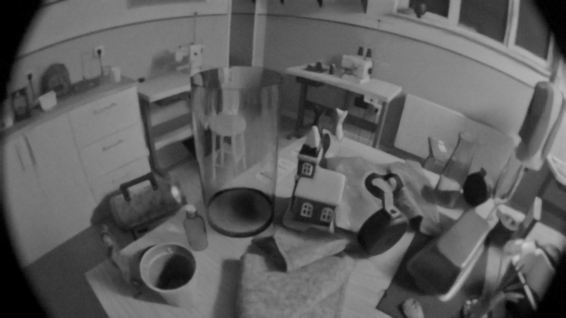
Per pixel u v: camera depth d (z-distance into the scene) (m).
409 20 2.024
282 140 2.771
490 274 0.414
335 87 2.311
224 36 2.548
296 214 0.523
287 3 2.680
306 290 0.375
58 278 0.992
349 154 0.825
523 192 1.842
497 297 0.248
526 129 1.332
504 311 0.318
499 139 1.815
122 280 0.363
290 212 0.556
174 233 0.487
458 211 0.610
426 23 1.917
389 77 2.395
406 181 0.686
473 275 0.419
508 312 0.313
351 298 0.399
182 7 1.971
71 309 0.864
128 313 0.311
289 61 3.004
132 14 1.605
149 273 0.333
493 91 1.784
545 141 1.243
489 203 0.643
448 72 2.008
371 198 0.634
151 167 2.102
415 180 0.691
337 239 0.462
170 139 2.491
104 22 1.428
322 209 0.498
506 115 1.771
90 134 1.239
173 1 1.852
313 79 2.269
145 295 0.352
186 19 2.073
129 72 1.833
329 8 2.436
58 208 1.132
